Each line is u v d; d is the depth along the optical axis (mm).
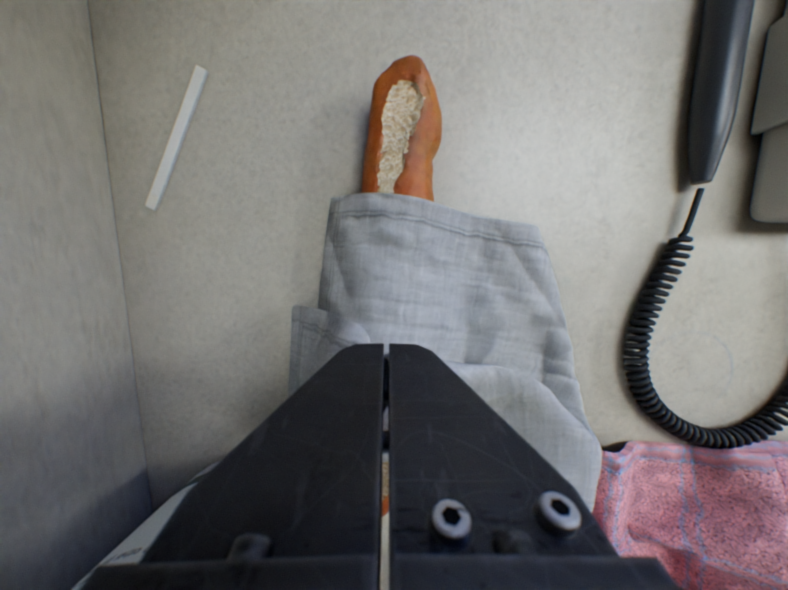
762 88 147
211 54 158
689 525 164
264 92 160
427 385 82
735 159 156
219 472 55
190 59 159
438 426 67
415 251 144
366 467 56
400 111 137
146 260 176
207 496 51
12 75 127
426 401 75
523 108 156
